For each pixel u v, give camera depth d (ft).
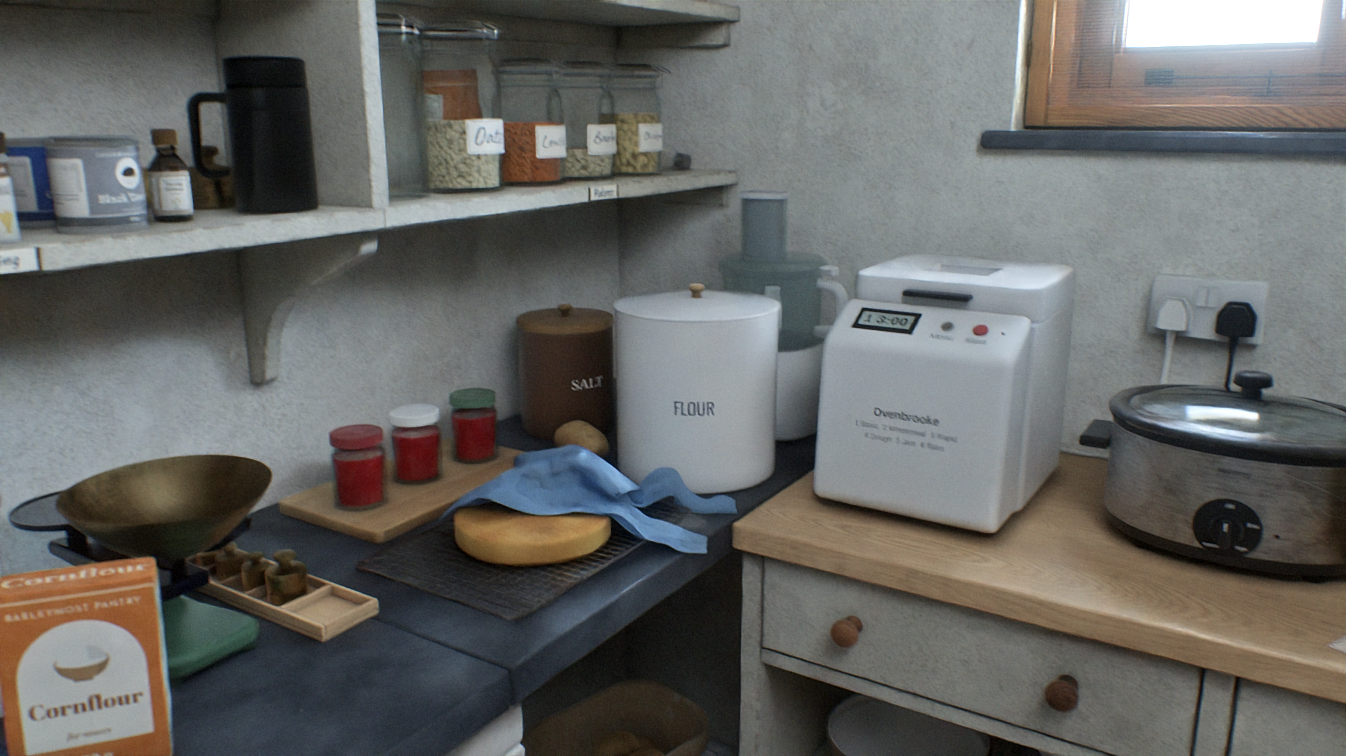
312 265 4.115
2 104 3.544
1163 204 4.910
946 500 4.273
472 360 5.682
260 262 4.292
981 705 4.080
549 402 5.495
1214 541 3.919
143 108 3.957
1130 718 3.767
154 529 2.983
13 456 3.725
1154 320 4.893
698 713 6.089
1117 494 4.238
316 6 3.794
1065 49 5.179
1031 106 5.301
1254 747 3.553
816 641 4.441
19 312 3.678
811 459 5.255
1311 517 3.769
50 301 3.763
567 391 5.471
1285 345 4.757
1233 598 3.760
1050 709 3.927
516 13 5.377
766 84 5.892
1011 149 5.235
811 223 5.921
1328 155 4.515
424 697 3.146
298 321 4.684
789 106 5.844
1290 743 3.487
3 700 2.614
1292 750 3.488
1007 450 4.170
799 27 5.713
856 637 4.204
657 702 6.321
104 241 3.016
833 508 4.614
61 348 3.817
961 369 4.172
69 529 3.483
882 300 4.624
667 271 6.529
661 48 6.215
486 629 3.554
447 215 4.161
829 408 4.510
